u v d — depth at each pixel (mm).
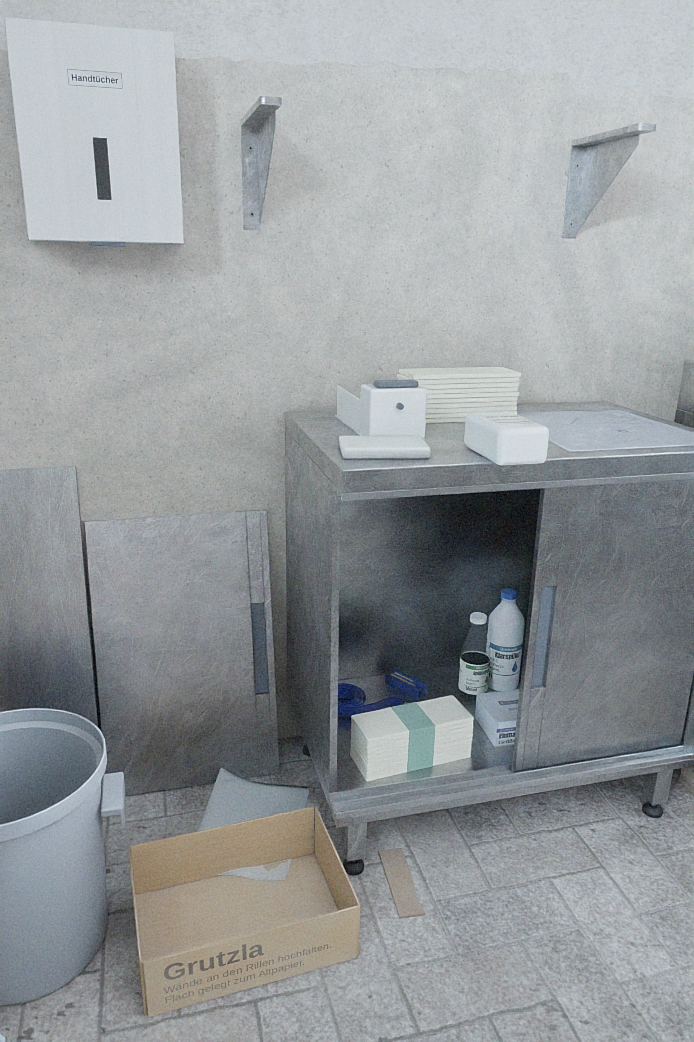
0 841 1125
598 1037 1228
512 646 1843
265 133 1425
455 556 1897
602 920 1446
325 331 1666
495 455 1262
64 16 1368
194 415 1651
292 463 1633
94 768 1358
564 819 1706
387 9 1499
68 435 1597
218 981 1266
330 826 1672
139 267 1530
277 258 1592
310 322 1652
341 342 1683
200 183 1510
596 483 1358
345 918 1315
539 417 1663
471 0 1532
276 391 1681
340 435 1464
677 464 1389
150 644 1719
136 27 1402
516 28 1571
